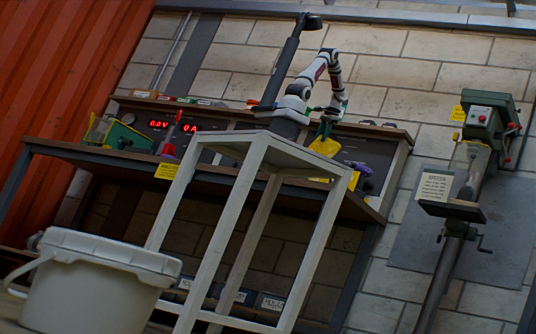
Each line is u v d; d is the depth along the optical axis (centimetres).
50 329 155.2
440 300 331.4
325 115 332.0
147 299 163.6
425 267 357.4
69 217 442.9
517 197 354.5
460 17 394.4
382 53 411.4
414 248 363.0
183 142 415.9
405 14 406.9
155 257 161.4
